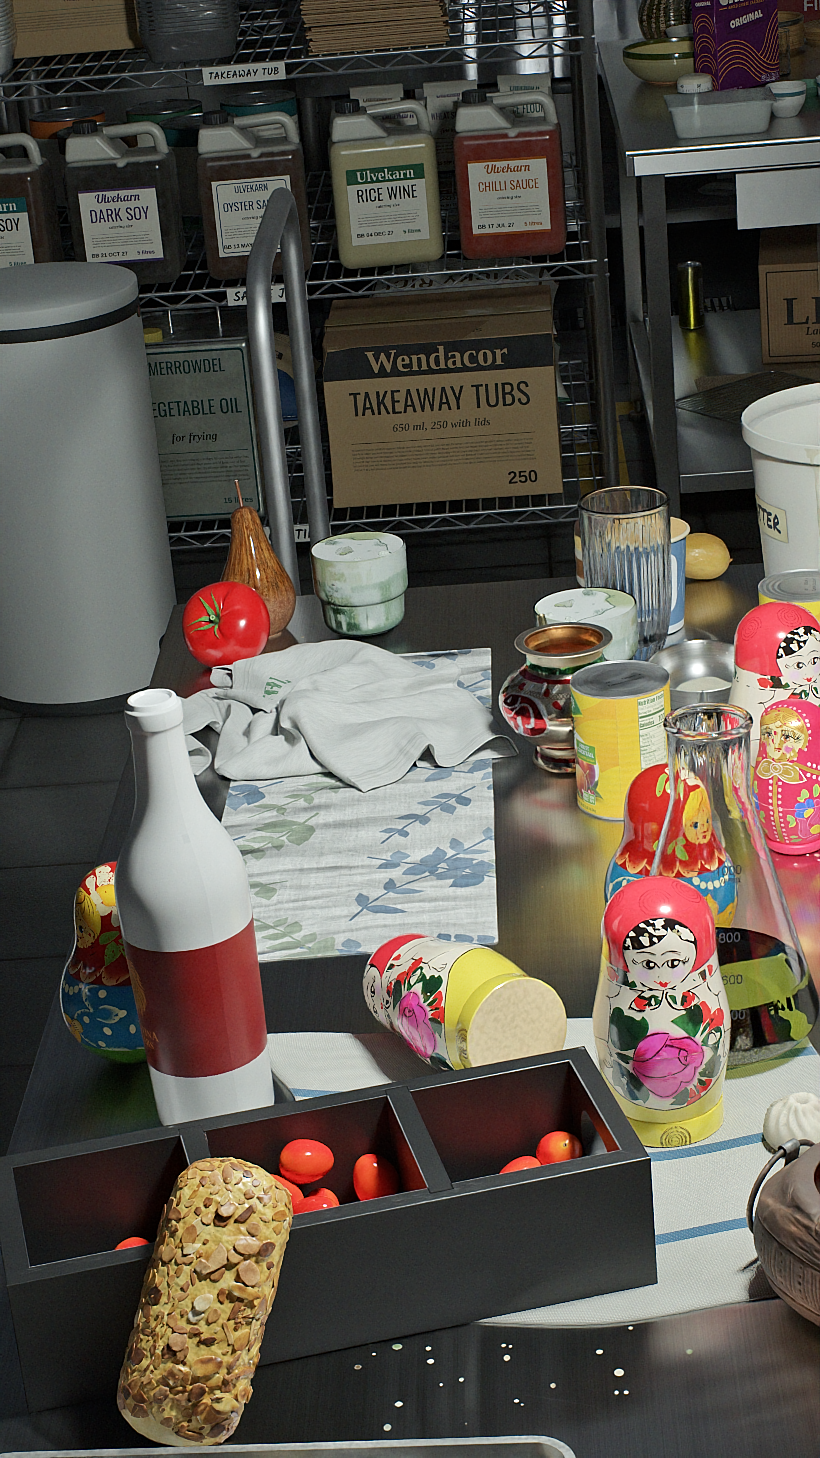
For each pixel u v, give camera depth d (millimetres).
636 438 5785
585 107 4630
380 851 2069
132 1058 1766
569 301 6945
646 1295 1503
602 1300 1502
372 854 2065
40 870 4014
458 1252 1475
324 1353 1481
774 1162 1498
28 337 4340
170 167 4761
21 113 7531
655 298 4670
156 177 4730
